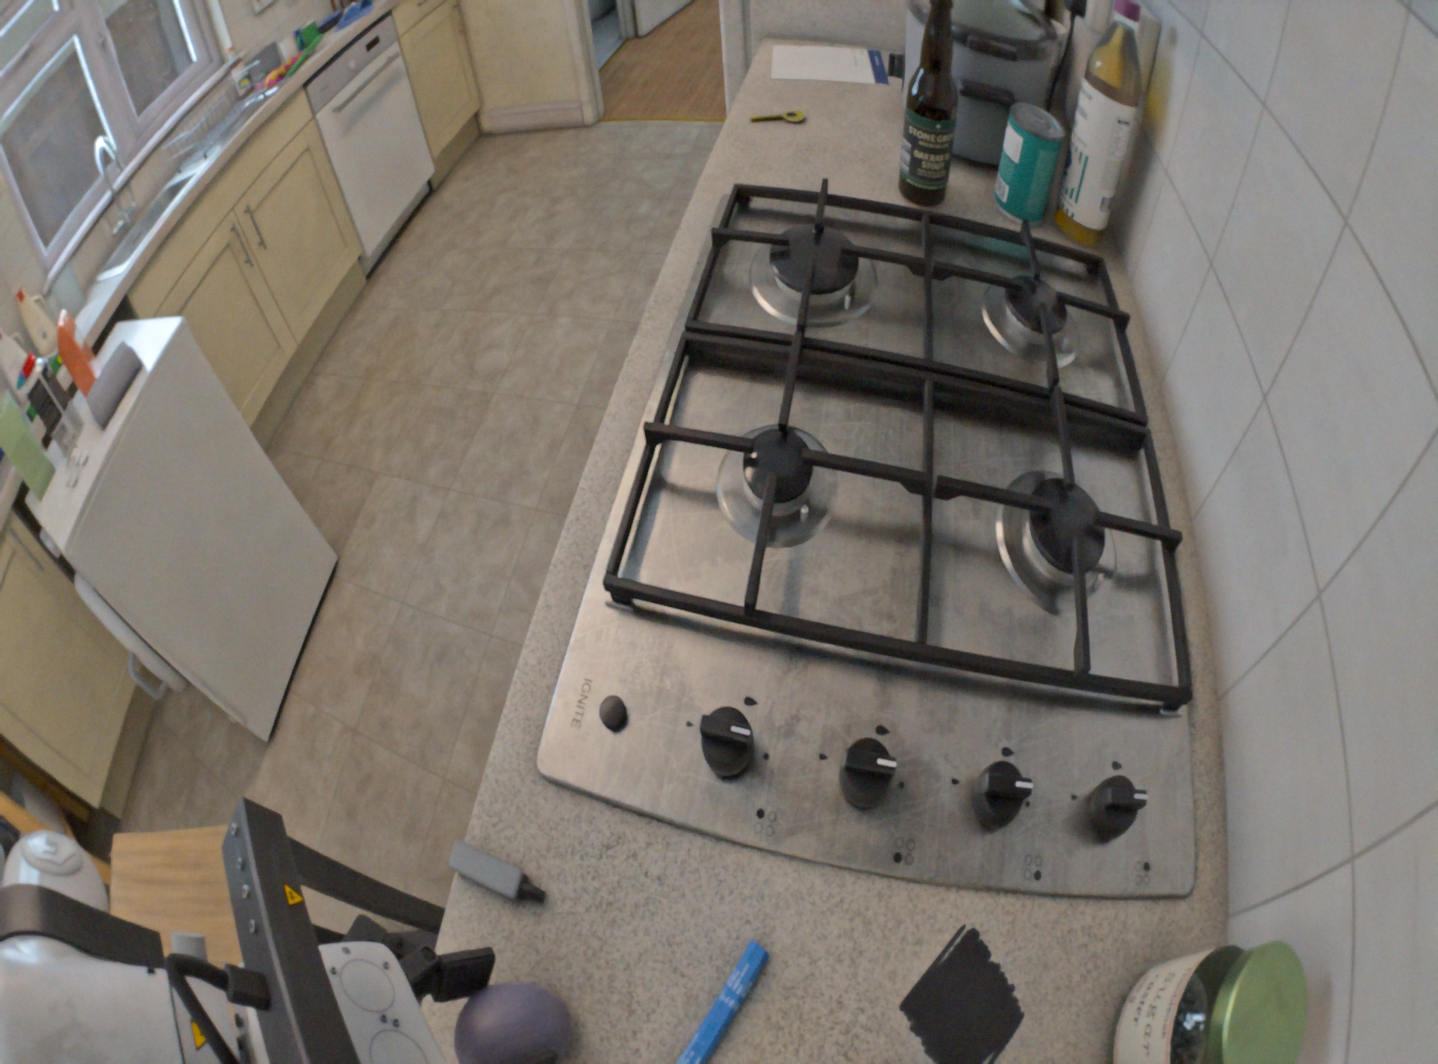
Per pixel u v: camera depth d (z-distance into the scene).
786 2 0.972
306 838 1.217
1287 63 0.251
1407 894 0.116
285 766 1.312
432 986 0.272
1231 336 0.389
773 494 0.447
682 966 0.333
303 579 1.463
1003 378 0.511
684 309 0.609
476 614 1.517
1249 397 0.361
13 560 0.750
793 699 0.408
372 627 1.514
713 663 0.426
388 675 1.441
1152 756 0.355
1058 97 0.882
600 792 0.385
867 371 0.529
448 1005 0.318
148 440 0.881
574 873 0.365
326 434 1.912
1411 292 0.156
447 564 1.599
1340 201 0.219
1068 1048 0.275
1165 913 0.303
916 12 0.661
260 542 1.282
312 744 1.345
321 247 1.994
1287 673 0.282
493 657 1.454
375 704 1.401
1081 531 0.423
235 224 1.523
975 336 0.567
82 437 0.808
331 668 1.456
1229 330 0.392
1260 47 0.285
